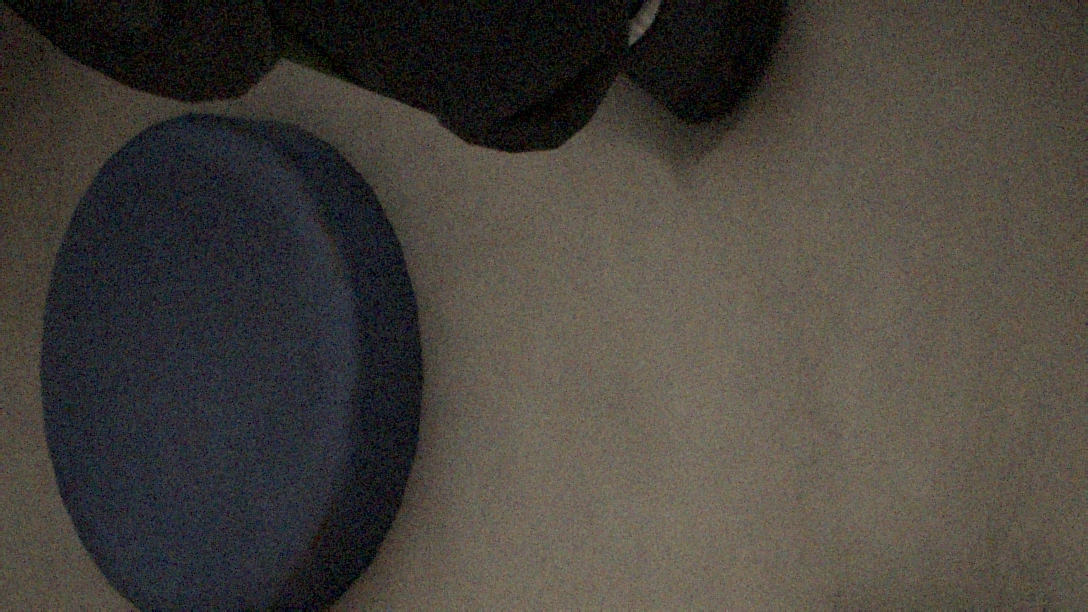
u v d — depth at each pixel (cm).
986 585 27.8
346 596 36.0
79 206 37.9
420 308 34.5
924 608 28.4
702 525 30.9
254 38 8.9
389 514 35.0
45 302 41.4
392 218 34.8
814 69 29.2
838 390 29.2
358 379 33.6
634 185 31.4
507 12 8.5
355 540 34.9
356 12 8.6
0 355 42.5
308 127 36.1
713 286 30.5
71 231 38.1
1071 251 26.7
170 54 9.3
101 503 38.1
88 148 40.2
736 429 30.4
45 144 41.1
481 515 33.8
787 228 29.6
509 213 33.1
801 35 29.3
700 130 30.5
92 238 37.8
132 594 37.4
